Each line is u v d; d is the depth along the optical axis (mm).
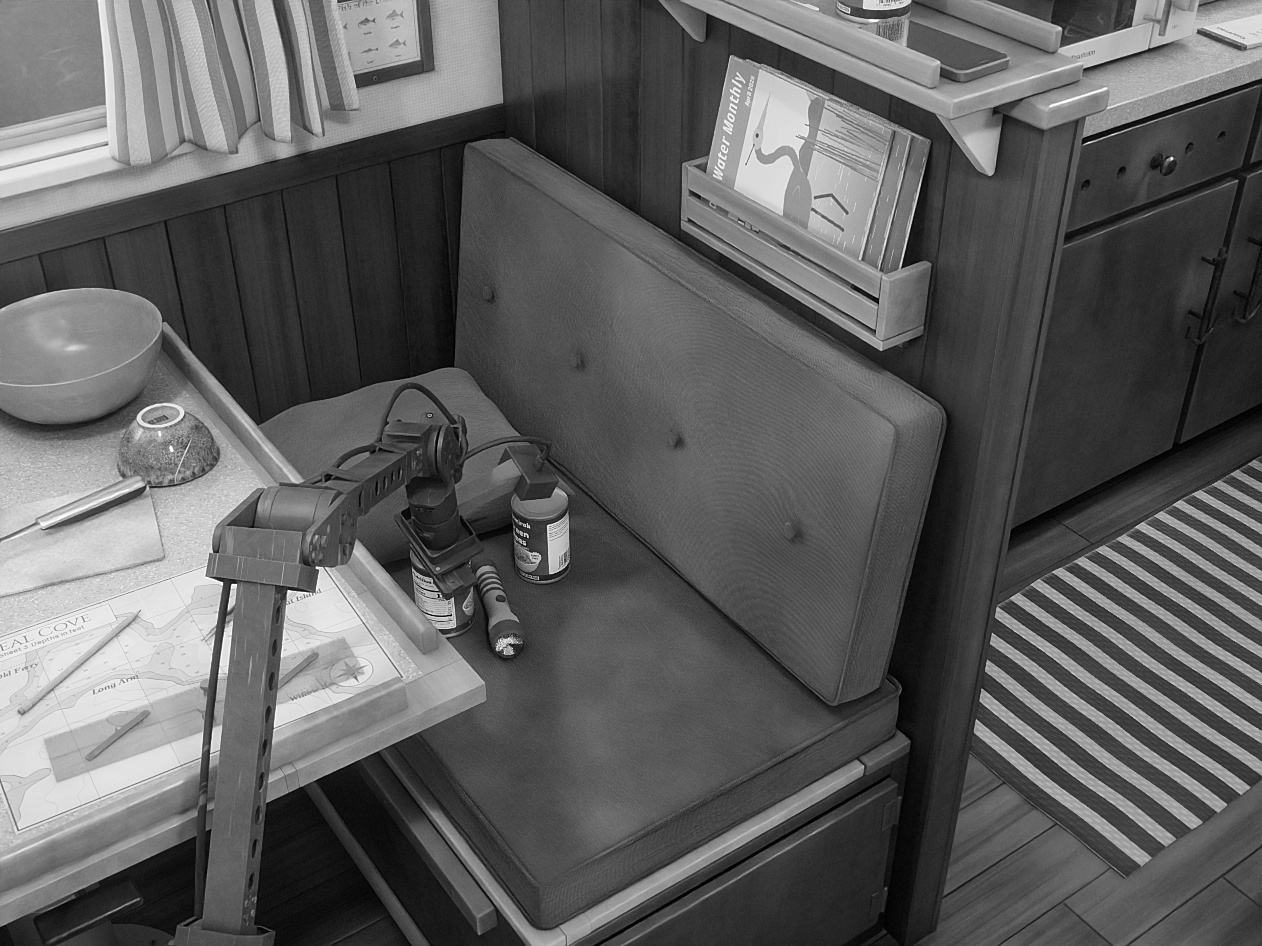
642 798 1703
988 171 1433
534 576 1977
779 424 1715
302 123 1939
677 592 1976
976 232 1493
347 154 2108
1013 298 1478
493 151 2162
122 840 1299
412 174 2194
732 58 1702
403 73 2089
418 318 2327
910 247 1582
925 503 1667
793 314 1780
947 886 2171
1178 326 2723
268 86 1870
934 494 1688
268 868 2200
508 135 2244
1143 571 2759
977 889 2166
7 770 1366
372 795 2008
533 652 1883
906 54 1331
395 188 2188
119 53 1757
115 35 1744
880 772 1877
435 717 1444
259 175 2044
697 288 1821
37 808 1328
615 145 2002
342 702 1394
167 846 1319
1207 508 2919
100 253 1970
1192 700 2480
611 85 1960
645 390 1939
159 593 1573
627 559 2028
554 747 1762
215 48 1794
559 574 1985
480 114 2205
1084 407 2666
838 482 1656
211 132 1862
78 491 1724
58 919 1306
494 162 2136
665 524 1967
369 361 2311
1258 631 2621
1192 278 2670
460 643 1890
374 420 2097
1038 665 2551
